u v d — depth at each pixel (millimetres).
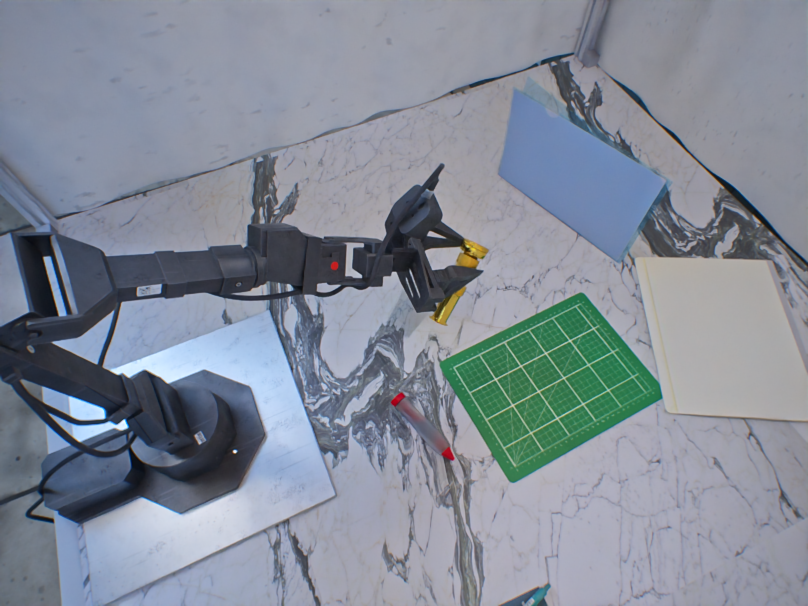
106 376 584
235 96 991
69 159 946
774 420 801
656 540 720
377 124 1154
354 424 810
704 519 732
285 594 696
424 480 765
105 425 809
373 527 735
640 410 810
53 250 450
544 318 895
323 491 752
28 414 1743
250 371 850
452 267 647
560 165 916
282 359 859
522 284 934
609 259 958
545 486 758
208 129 1014
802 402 806
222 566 714
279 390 832
